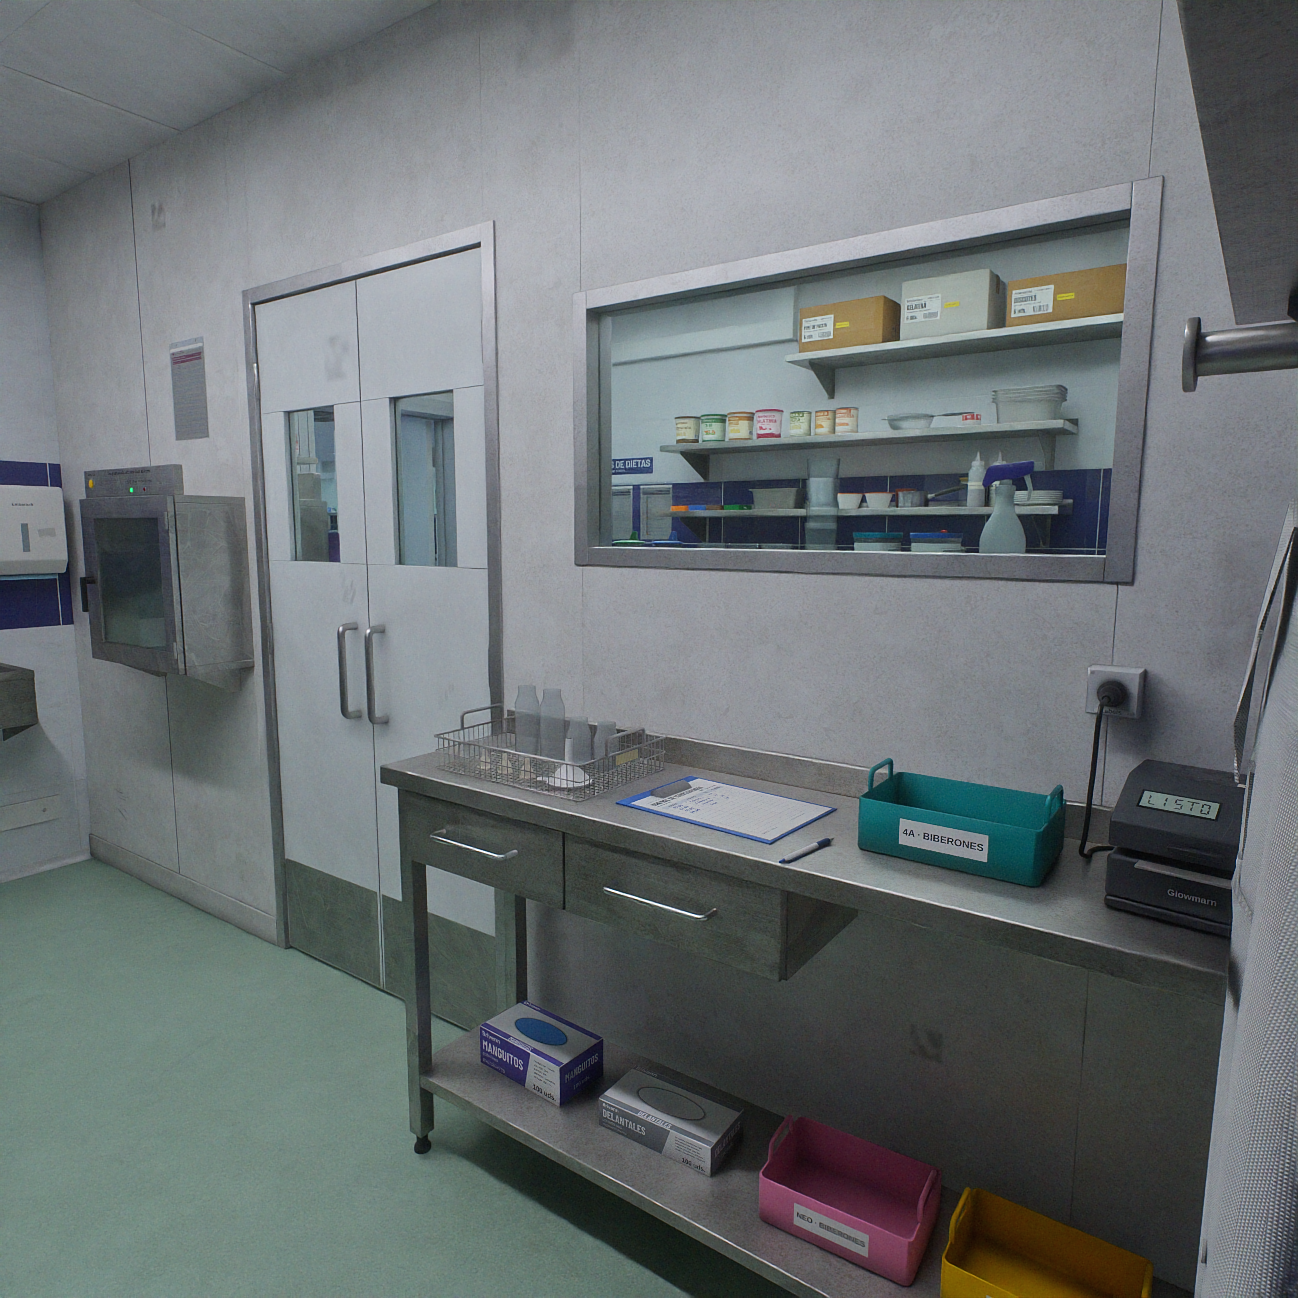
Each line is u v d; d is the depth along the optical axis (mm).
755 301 4382
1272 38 343
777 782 1734
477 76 2035
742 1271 1659
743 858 1348
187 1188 1862
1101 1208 1494
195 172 2752
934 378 3916
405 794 1827
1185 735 1347
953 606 1531
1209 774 1190
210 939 2993
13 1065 2286
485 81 2023
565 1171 1916
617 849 1505
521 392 2060
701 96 1708
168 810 3315
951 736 1557
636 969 2044
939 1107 1645
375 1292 1610
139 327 3056
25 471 3443
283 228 2522
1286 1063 312
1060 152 1361
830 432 3986
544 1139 1728
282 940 2924
